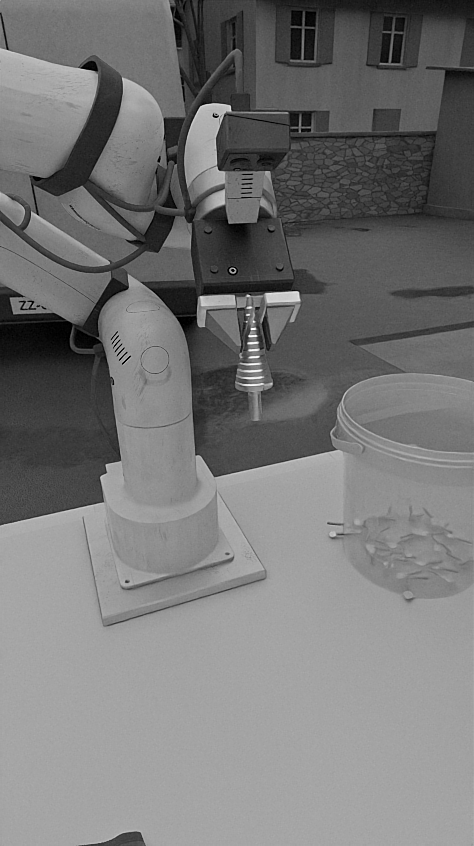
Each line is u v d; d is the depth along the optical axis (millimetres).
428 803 387
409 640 513
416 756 416
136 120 395
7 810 388
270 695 464
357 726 438
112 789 399
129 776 406
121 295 541
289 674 482
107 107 381
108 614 530
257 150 333
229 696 463
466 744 424
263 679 478
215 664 492
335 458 820
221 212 412
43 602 564
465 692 464
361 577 588
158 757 419
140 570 574
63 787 401
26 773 410
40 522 690
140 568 572
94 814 384
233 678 479
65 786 401
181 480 553
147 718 447
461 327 4317
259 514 693
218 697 463
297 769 409
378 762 413
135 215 466
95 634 525
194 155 428
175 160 455
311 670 485
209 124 428
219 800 391
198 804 388
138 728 440
